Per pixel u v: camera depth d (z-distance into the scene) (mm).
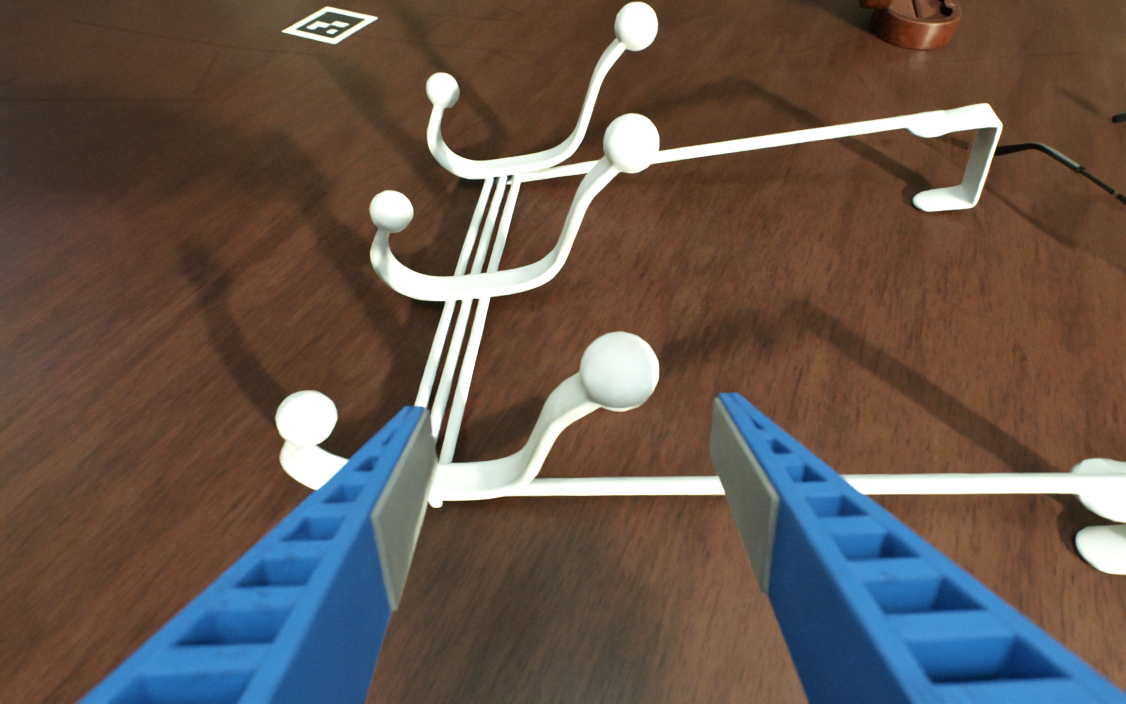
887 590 68
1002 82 402
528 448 182
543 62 427
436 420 221
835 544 73
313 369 251
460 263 277
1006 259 291
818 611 72
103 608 190
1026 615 186
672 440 227
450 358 240
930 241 299
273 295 279
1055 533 203
